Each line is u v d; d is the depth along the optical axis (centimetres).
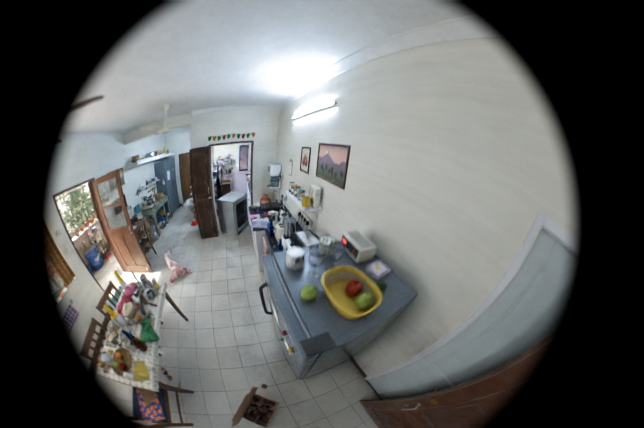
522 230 16.1
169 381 46.9
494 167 25.0
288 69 97.3
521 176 14.0
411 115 55.1
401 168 72.0
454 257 48.4
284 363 123.2
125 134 103.2
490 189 29.0
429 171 56.6
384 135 76.3
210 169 264.9
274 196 355.8
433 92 37.2
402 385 60.1
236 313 174.1
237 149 469.8
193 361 88.0
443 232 54.2
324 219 158.2
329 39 46.5
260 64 81.1
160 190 316.3
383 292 64.4
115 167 103.3
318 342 42.1
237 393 73.6
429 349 50.5
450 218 50.1
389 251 88.0
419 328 62.2
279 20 26.7
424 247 64.9
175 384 48.3
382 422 39.9
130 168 157.2
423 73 35.3
